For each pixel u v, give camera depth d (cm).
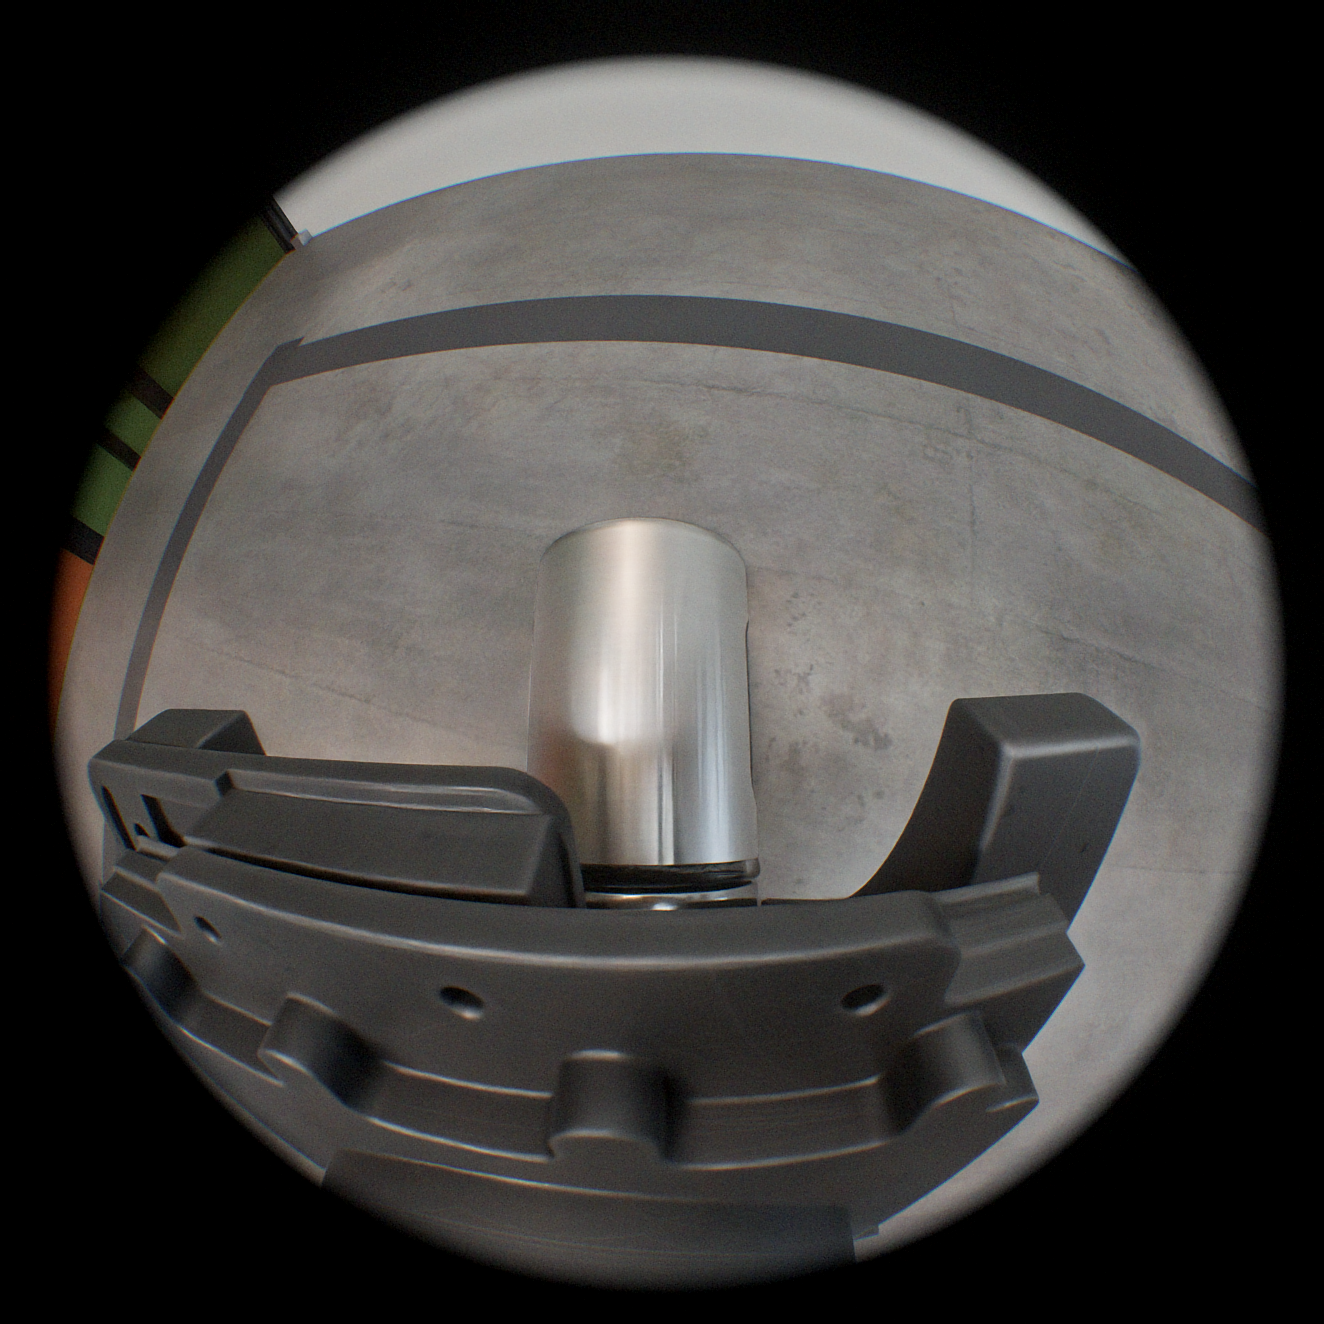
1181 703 15.9
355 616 21.9
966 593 18.6
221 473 27.3
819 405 21.4
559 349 24.3
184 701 22.8
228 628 23.3
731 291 24.0
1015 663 17.7
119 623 26.3
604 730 12.8
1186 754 15.3
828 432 21.0
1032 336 21.4
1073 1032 13.4
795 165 28.4
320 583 22.7
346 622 21.9
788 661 18.9
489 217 30.6
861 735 17.9
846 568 19.4
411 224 33.1
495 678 20.1
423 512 22.7
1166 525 17.8
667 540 14.1
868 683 18.3
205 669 23.0
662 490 21.2
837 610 19.1
